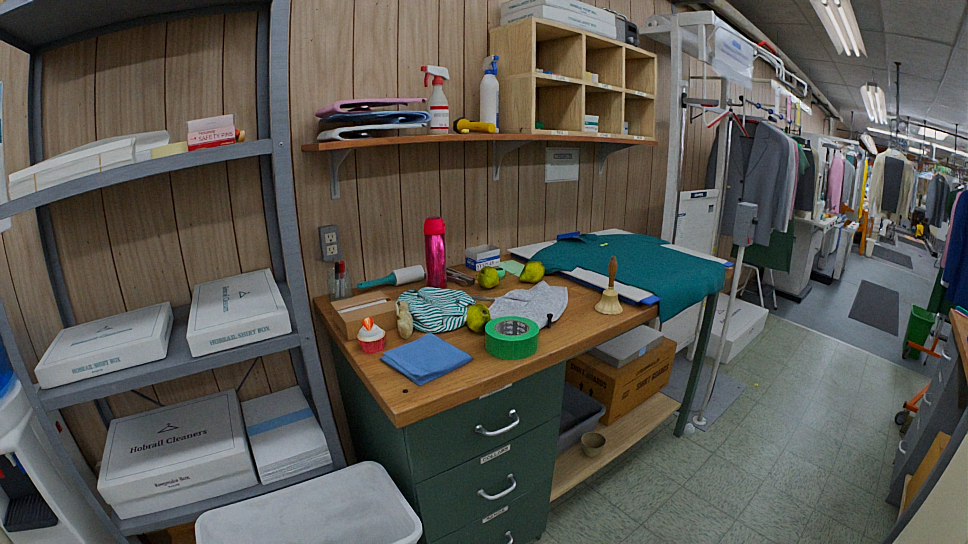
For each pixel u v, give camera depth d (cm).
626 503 150.4
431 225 122.8
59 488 54.4
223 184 98.9
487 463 99.3
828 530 113.1
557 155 170.2
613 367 170.1
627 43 154.5
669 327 219.6
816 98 400.2
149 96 76.8
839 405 189.5
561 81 130.8
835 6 146.9
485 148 148.7
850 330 279.2
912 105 290.9
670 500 148.9
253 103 96.9
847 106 454.6
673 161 175.1
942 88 186.8
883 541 83.9
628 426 169.2
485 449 97.1
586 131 148.1
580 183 183.8
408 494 94.3
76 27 50.1
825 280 388.1
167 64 76.9
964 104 187.4
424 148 134.5
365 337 92.2
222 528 72.0
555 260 148.0
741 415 196.6
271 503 79.3
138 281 89.0
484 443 96.2
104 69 64.7
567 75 139.0
